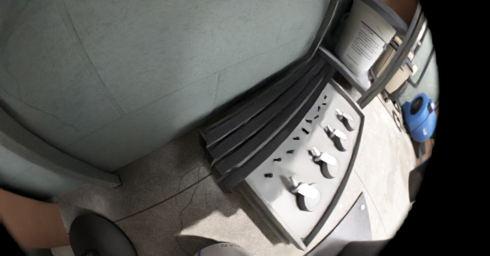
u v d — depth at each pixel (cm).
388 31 20.1
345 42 47.3
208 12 17.5
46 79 9.6
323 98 41.7
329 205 19.4
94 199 26.1
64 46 9.4
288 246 19.0
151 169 34.4
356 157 23.9
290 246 18.8
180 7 14.9
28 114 9.1
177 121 33.6
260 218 26.1
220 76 30.7
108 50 13.3
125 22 12.4
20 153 6.3
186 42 19.3
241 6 19.6
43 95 10.1
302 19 34.8
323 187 23.1
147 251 19.5
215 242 22.6
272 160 29.4
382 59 48.5
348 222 16.4
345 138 28.2
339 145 28.3
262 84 51.8
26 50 6.1
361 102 39.8
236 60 29.9
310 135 32.9
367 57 37.1
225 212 27.9
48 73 9.5
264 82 51.7
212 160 23.1
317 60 48.4
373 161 28.4
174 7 14.4
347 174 22.6
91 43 11.4
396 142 28.7
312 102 33.9
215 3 16.9
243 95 47.3
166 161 36.2
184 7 15.1
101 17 10.4
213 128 31.9
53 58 9.1
